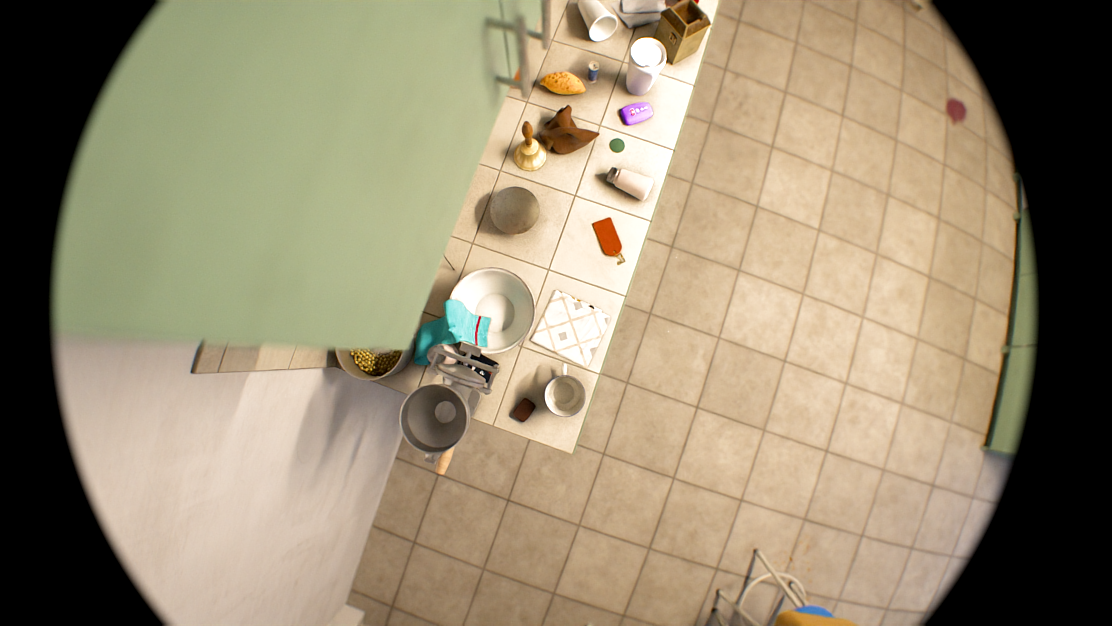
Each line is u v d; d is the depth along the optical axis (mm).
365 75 254
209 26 141
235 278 208
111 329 144
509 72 541
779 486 1847
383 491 1860
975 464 1837
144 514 538
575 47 1110
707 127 2026
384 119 296
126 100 120
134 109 125
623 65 1101
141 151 135
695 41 1044
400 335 483
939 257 1951
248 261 214
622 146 1076
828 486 1843
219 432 682
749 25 2088
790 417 1879
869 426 1869
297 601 1234
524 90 495
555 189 1068
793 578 1635
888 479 1841
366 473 1553
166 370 532
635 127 1082
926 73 2064
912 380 1889
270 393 804
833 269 1948
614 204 1061
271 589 1032
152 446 536
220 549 762
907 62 2070
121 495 486
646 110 1070
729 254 1959
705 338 1920
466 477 1865
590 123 1084
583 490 1855
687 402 1891
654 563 1817
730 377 1900
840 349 1908
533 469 1866
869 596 1780
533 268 1046
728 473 1856
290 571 1126
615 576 1813
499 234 1055
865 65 2065
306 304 281
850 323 1921
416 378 1020
